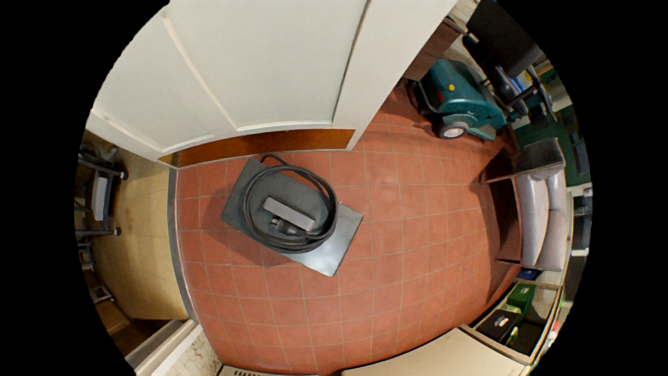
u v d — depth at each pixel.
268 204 0.314
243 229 0.328
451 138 0.745
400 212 0.701
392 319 0.662
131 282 0.398
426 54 0.422
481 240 0.783
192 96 0.202
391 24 0.121
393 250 0.684
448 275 0.723
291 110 0.378
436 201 0.736
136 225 0.478
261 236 0.312
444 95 0.529
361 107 0.369
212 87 0.217
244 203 0.309
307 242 0.347
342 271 0.648
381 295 0.663
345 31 0.153
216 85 0.216
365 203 0.681
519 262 0.543
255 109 0.343
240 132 0.417
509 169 0.931
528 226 0.448
